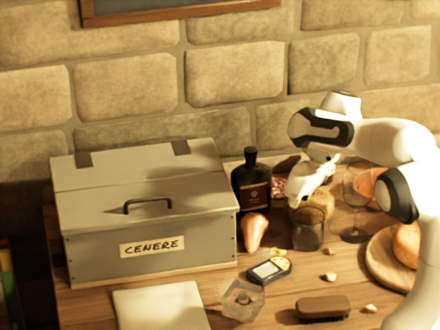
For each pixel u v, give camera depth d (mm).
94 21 2641
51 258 2765
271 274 2667
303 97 2928
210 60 2794
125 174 2694
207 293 2645
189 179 2671
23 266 3081
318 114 2473
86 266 2626
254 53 2808
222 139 2953
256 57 2816
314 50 2839
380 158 2250
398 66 2923
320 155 2604
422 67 2942
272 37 2795
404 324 2205
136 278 2680
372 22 2822
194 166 2716
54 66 2715
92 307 2610
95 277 2653
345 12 2787
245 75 2843
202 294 2642
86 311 2598
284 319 2562
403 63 2921
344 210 2906
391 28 2850
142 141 2903
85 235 2568
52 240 2833
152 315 2574
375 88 2958
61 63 2717
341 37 2832
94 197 2618
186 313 2578
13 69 2699
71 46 2689
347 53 2865
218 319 2567
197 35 2744
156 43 2734
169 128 2896
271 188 2858
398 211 2124
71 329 2547
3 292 2862
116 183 2663
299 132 2468
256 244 2759
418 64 2933
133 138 2891
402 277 2640
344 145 2328
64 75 2736
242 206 2855
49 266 3100
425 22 2860
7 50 2660
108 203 2597
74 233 2524
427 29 2871
